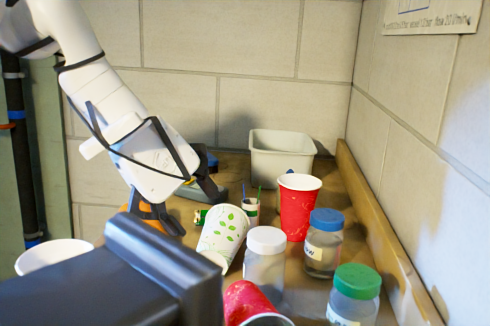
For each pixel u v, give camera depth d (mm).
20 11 484
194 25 1129
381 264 632
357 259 683
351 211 868
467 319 399
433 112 527
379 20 869
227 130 1214
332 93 1159
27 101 1209
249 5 1103
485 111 396
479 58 417
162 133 568
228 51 1144
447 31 495
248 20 1115
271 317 495
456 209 441
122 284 241
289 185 751
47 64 1171
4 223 1344
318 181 729
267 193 935
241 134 1214
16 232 1351
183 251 240
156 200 562
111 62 1177
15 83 1124
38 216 1327
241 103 1186
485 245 377
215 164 1026
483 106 401
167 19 1129
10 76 1110
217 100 1191
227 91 1178
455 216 443
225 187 881
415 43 621
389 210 690
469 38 442
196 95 1188
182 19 1126
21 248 1369
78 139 1259
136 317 214
